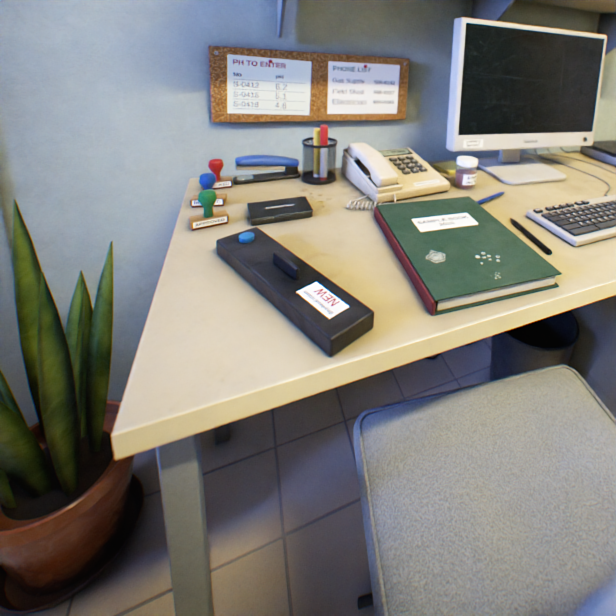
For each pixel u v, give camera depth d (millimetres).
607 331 1148
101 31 795
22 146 784
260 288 519
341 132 1085
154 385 381
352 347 450
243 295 518
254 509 895
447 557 483
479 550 491
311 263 603
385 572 476
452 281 550
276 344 444
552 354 1082
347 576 800
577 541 516
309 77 987
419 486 556
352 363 433
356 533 869
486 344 1454
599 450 637
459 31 946
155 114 874
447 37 1161
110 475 733
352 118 1067
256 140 988
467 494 552
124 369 981
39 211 823
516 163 1183
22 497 715
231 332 455
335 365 424
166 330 449
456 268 582
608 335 1145
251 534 850
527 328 1342
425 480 564
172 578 443
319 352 438
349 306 478
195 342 436
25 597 726
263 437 1052
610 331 1138
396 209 762
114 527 792
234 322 470
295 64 963
